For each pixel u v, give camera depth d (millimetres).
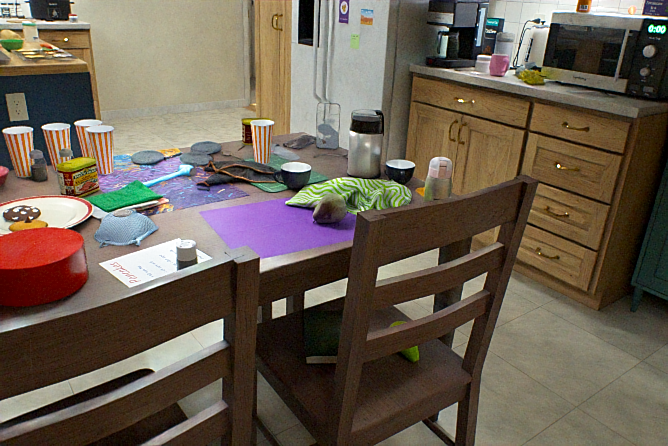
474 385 1299
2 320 898
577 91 2260
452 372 1288
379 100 2929
